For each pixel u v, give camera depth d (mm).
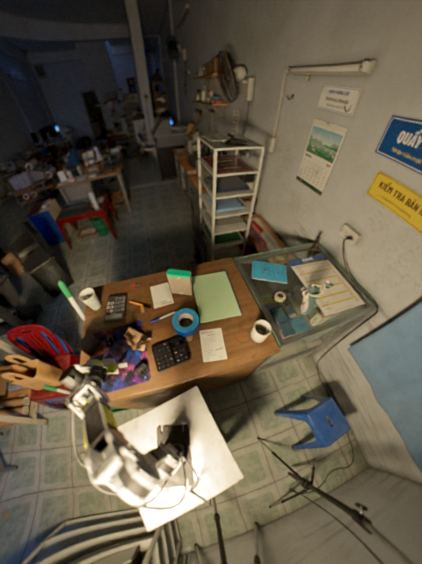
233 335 830
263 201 1833
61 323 1850
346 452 1124
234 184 1408
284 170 1403
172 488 529
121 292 989
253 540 783
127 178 4287
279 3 852
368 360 946
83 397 492
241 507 970
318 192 1140
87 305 937
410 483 738
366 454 1059
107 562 526
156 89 7103
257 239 1664
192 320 873
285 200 1499
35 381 938
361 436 1109
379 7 529
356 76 643
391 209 727
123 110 6432
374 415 996
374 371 905
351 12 592
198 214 2411
